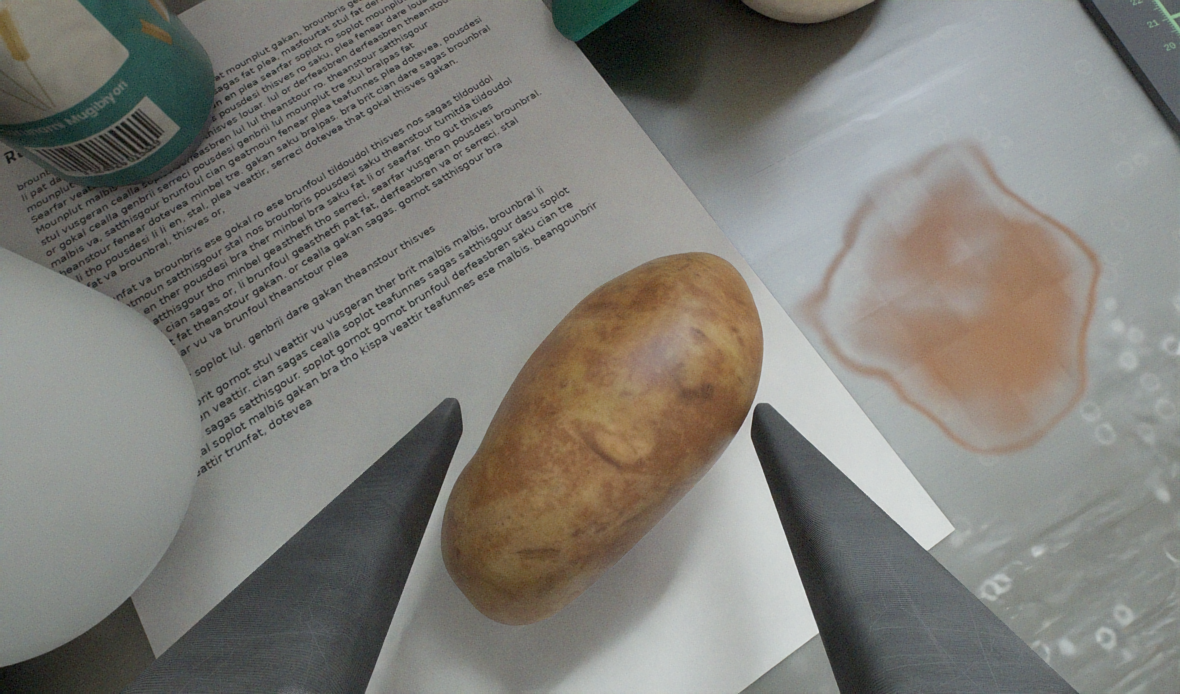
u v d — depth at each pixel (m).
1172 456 0.174
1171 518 0.169
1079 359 0.182
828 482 0.115
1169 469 0.173
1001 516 0.171
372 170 0.207
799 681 0.163
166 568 0.176
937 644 0.082
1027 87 0.206
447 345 0.190
